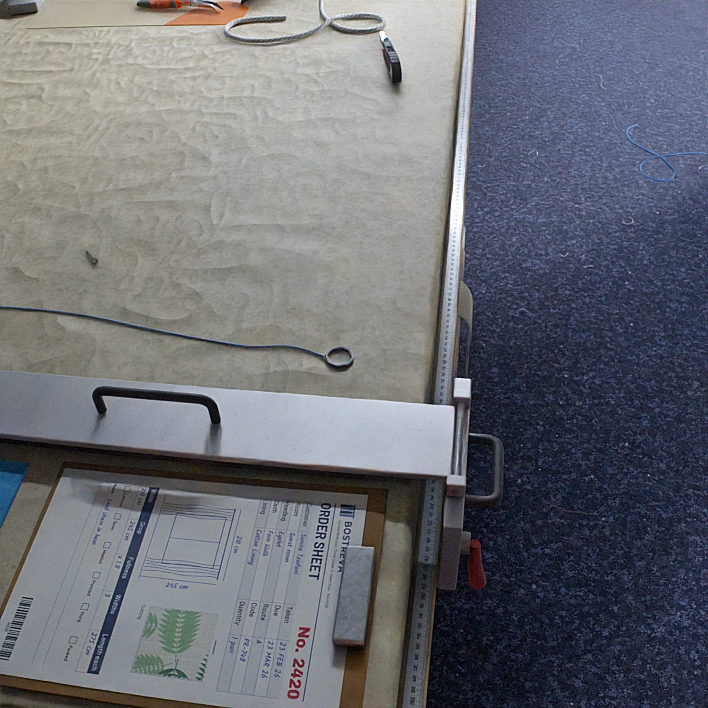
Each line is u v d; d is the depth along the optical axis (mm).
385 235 1025
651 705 1381
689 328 2072
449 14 1534
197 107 1296
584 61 3214
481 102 2976
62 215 1091
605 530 1651
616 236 2363
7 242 1053
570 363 1999
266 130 1230
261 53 1435
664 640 1468
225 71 1388
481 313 2143
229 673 620
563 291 2194
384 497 737
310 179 1124
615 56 3245
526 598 1550
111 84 1377
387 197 1085
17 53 1505
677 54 3255
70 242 1045
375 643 639
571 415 1879
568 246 2335
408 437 763
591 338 2060
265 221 1057
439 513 793
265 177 1133
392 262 986
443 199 1081
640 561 1594
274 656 630
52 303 958
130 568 691
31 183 1156
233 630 647
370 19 1527
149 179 1145
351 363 867
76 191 1132
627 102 2955
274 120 1252
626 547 1619
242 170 1149
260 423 783
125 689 612
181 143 1214
